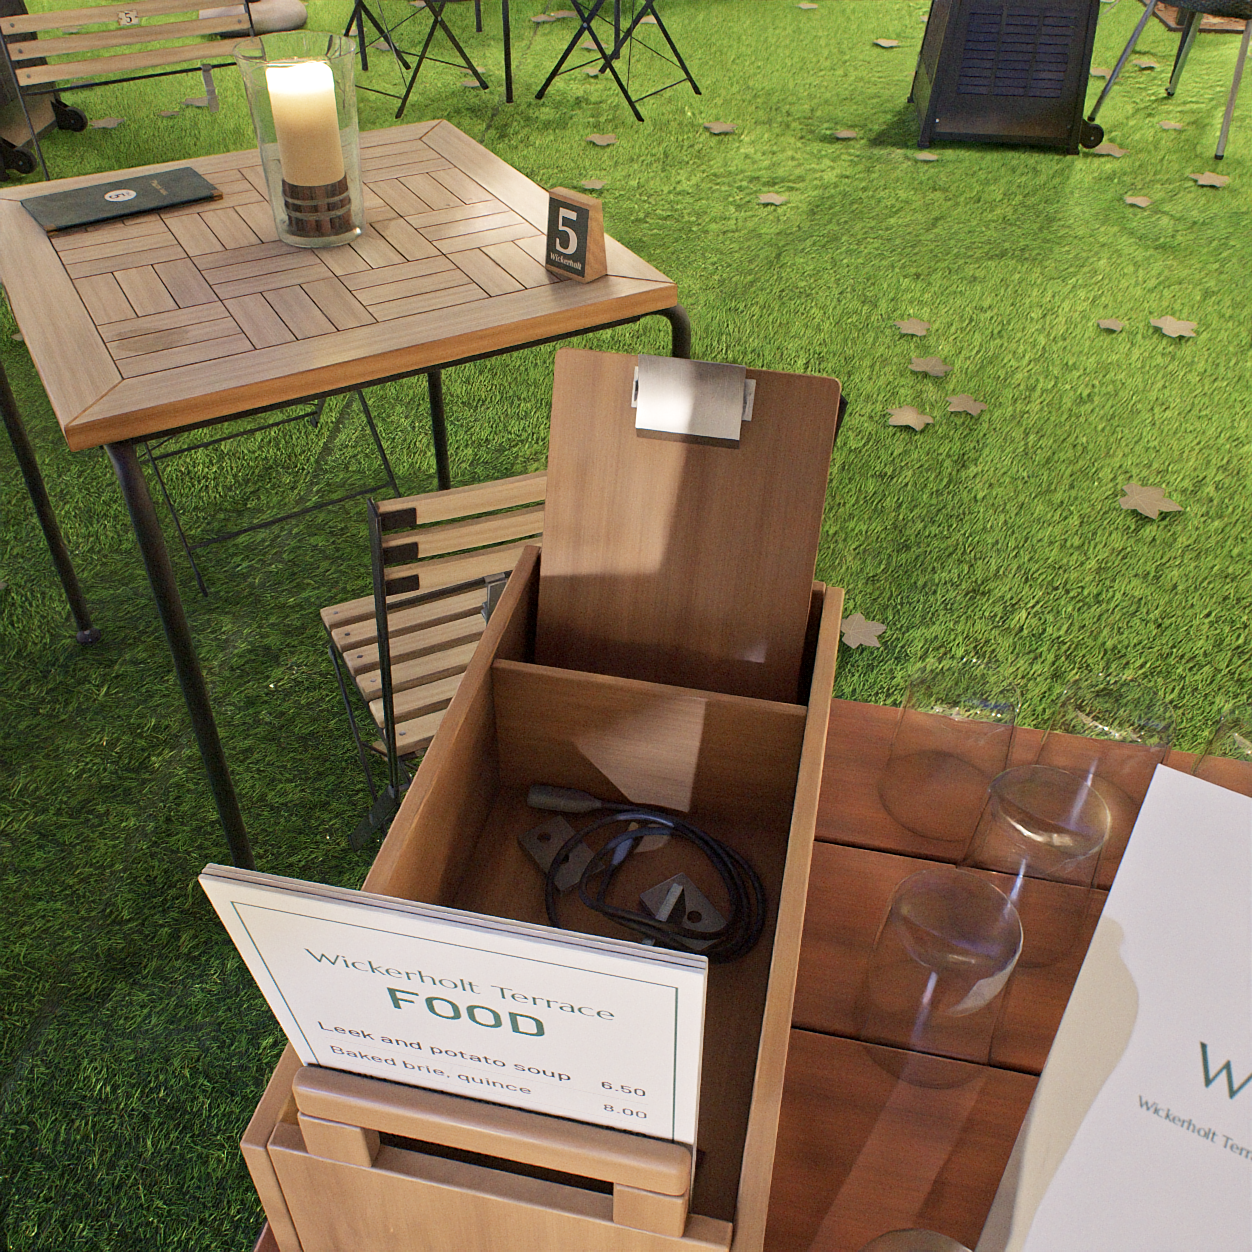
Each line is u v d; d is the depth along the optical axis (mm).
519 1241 486
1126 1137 573
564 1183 500
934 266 3339
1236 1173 557
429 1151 507
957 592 2216
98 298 1399
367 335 1335
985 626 2131
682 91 4532
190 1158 1387
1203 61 4955
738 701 692
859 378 2823
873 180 3829
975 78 3935
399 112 4219
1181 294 3214
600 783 757
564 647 779
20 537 2310
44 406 2691
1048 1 3786
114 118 4169
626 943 339
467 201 1645
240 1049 1487
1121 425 2671
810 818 620
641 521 745
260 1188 506
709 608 753
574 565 762
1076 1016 604
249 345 1313
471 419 2666
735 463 723
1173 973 606
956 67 3920
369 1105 442
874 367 2878
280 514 2380
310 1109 452
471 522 927
